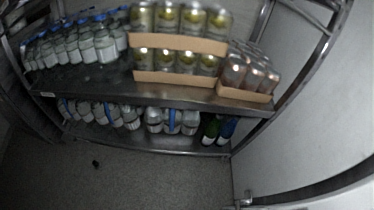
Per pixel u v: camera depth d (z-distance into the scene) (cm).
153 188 69.0
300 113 34.2
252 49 43.5
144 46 30.0
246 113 40.6
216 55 31.7
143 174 73.3
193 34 27.8
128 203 60.3
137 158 78.9
